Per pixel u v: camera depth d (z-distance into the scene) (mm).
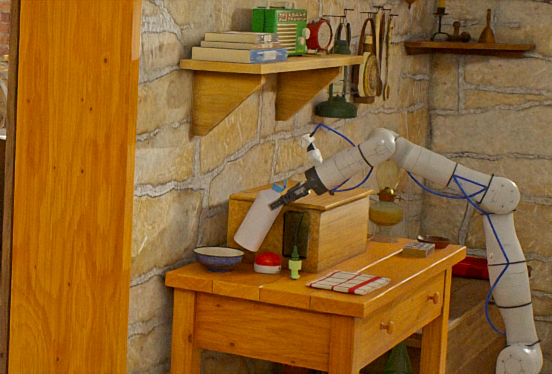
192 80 3631
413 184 5479
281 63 3542
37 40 3435
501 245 3378
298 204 3590
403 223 5412
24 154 3480
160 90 3473
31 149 3467
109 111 3339
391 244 4038
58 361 3469
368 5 4813
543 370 5402
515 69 5377
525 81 5360
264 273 3558
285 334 3422
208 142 3751
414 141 5437
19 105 3477
